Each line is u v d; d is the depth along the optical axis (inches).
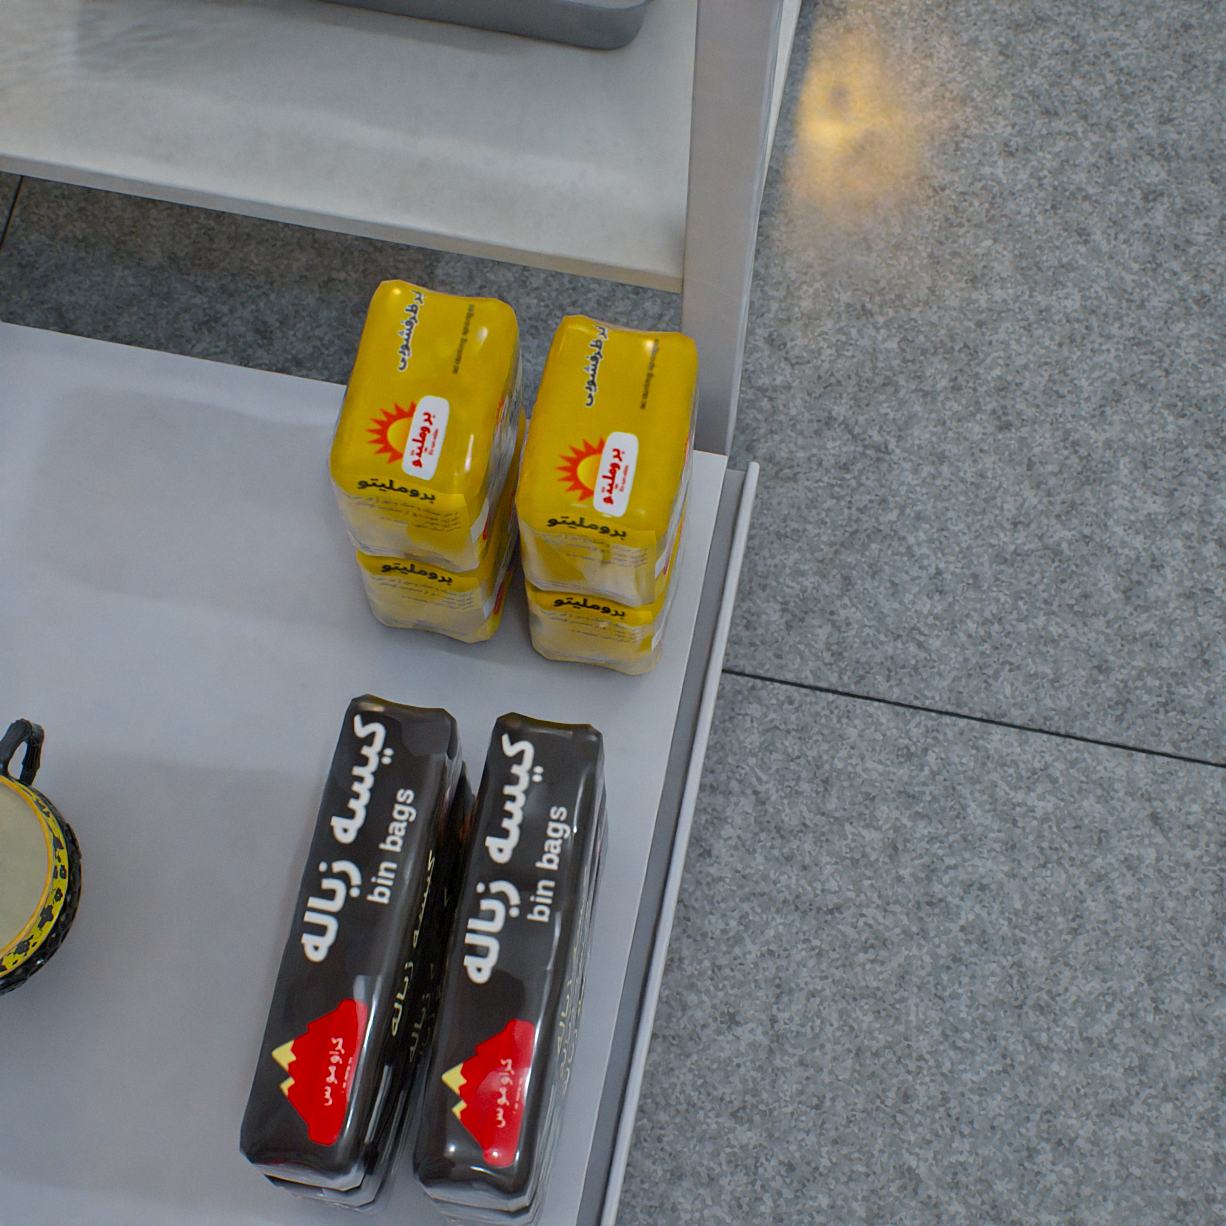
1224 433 49.05
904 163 51.29
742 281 40.26
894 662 47.44
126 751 41.23
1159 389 49.41
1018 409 49.29
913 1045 44.85
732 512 43.31
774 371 49.64
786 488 48.74
